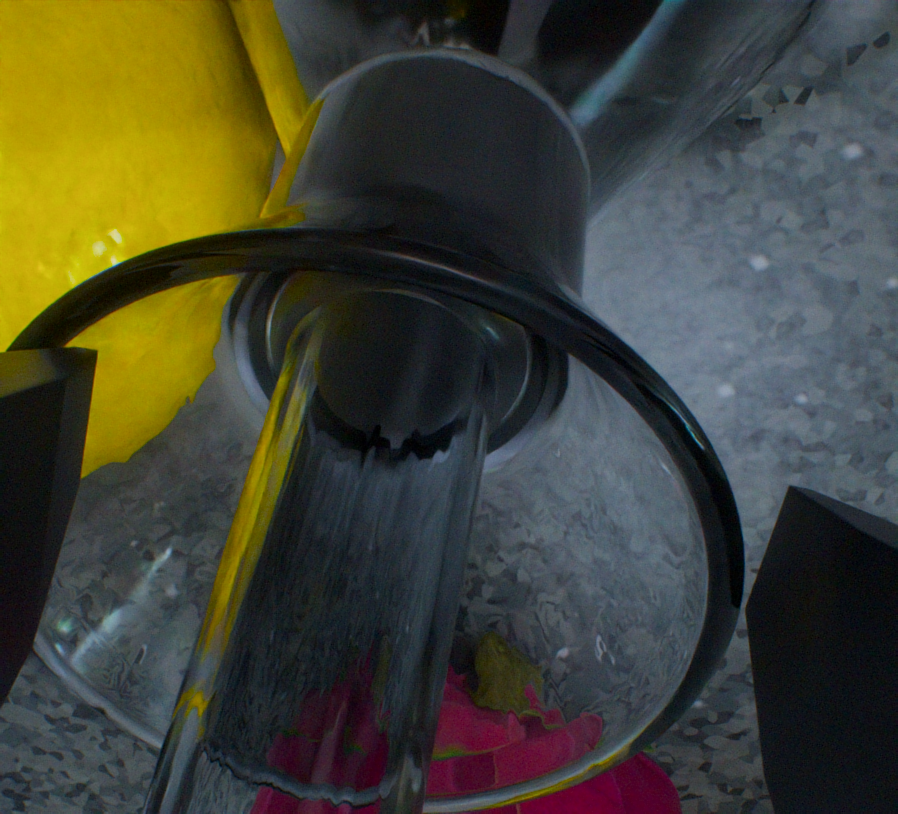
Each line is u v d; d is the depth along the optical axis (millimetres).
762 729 117
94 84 208
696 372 284
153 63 213
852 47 243
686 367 283
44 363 104
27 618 106
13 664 105
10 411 90
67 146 205
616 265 272
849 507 116
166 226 215
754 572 311
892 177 256
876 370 279
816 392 283
